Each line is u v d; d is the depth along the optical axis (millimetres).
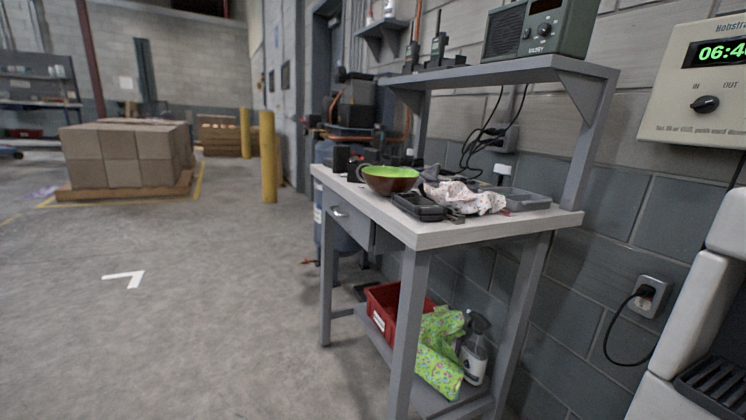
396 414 818
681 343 434
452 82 990
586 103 720
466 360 1083
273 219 3137
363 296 1919
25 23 6922
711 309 425
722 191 668
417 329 749
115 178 3382
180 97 8591
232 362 1362
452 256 1494
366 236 877
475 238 665
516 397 1208
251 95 9354
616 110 835
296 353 1438
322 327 1440
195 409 1142
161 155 3502
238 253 2366
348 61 2414
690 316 423
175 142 3988
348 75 1645
